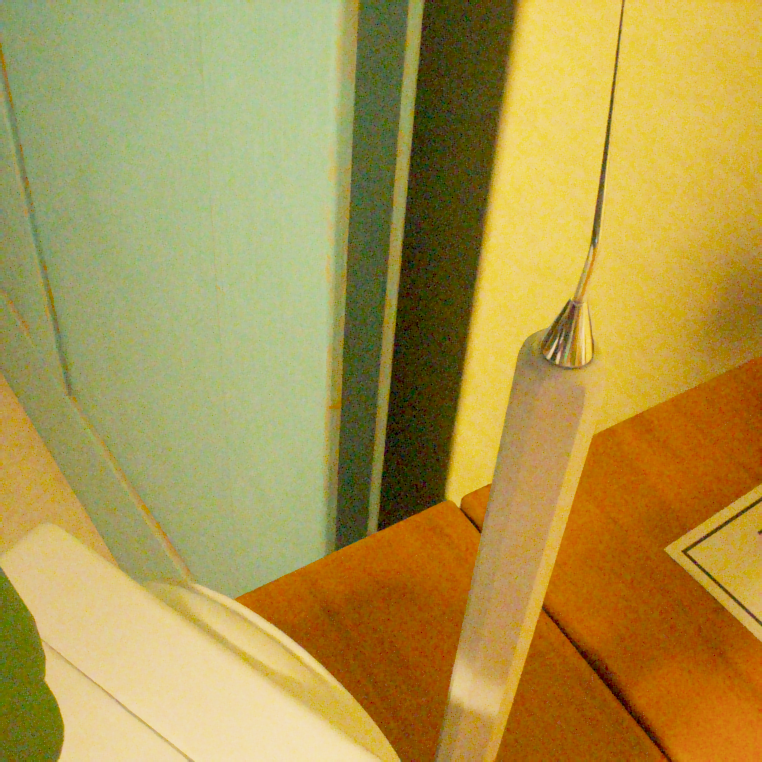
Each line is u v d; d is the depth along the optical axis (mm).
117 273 738
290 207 445
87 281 819
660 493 261
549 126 450
